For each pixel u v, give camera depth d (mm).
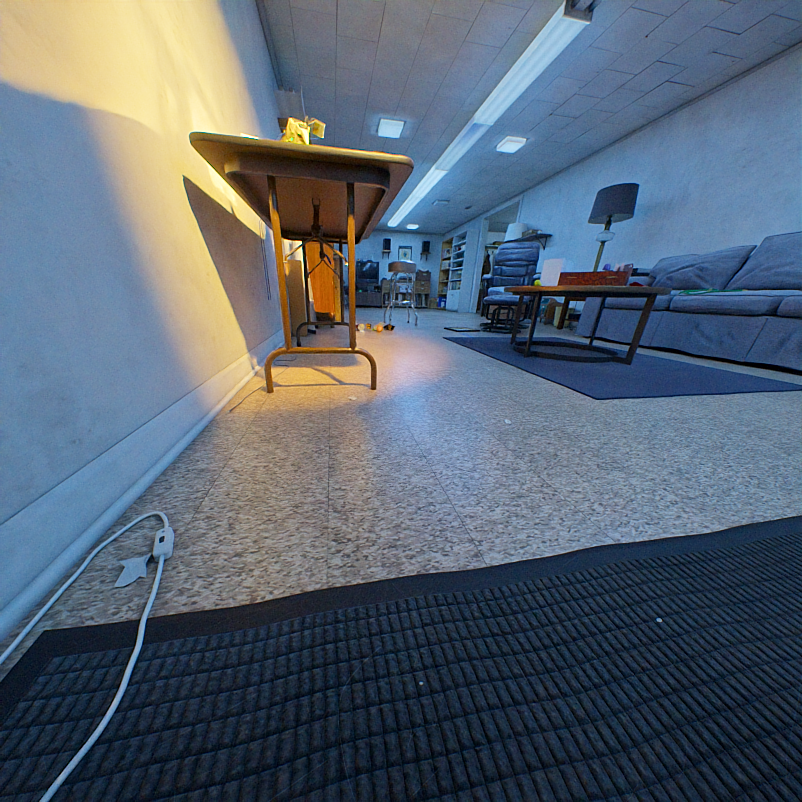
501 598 351
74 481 412
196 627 313
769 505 536
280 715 249
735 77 2330
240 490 539
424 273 8430
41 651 289
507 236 4869
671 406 1035
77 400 430
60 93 425
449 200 5497
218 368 956
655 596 359
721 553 423
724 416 955
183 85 803
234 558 402
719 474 629
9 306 345
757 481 608
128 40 581
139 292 580
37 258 380
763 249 1982
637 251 3150
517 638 310
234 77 1277
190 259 798
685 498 549
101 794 208
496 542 439
